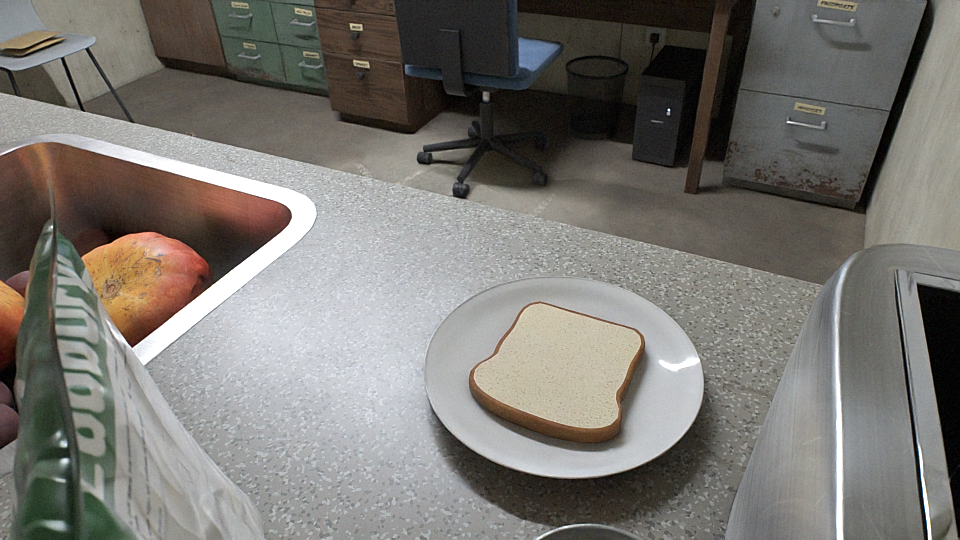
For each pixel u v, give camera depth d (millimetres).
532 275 587
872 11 1913
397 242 637
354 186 728
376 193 714
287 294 578
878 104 2042
